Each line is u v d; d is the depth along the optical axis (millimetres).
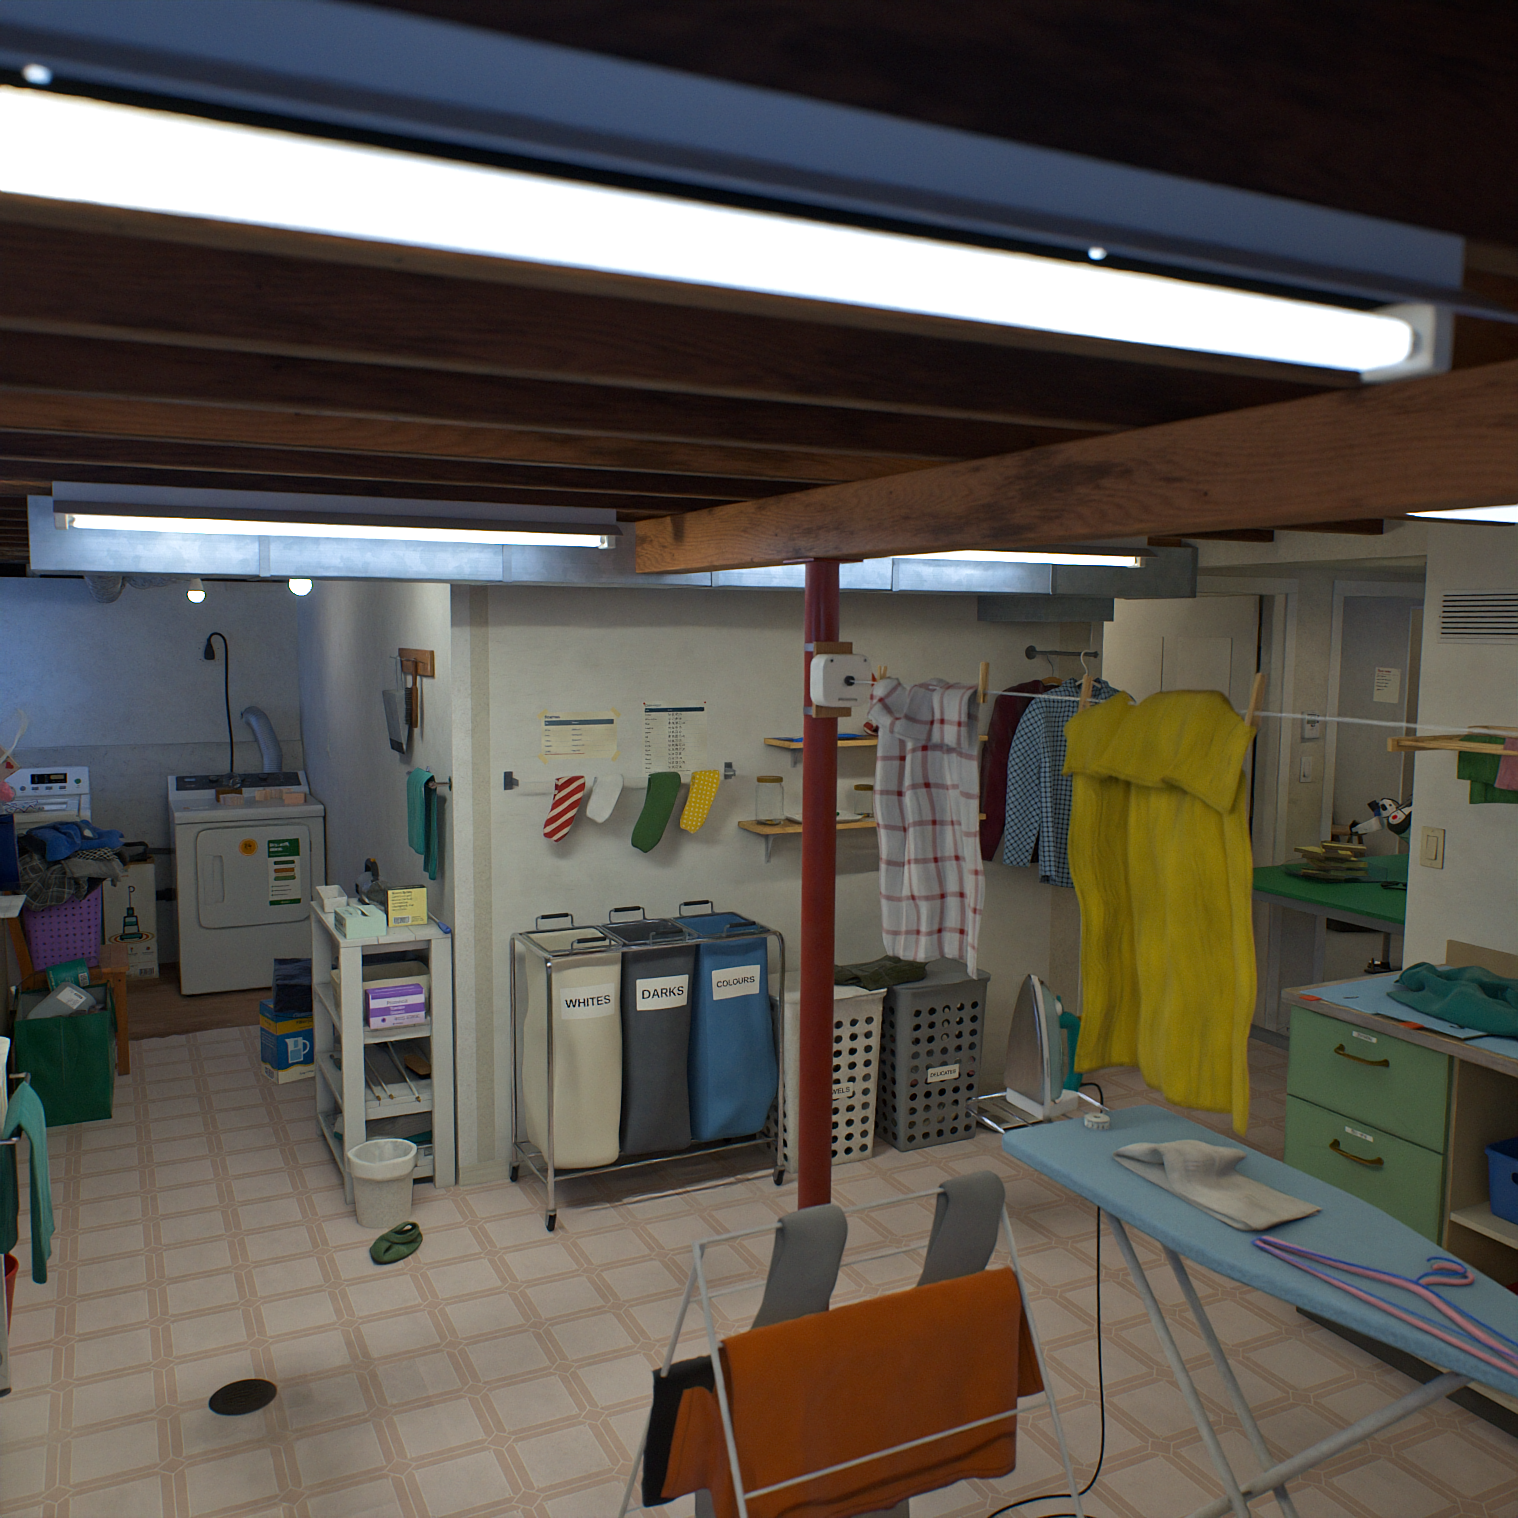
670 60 692
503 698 4233
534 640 4260
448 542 3396
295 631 7341
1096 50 811
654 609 4434
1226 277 910
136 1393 3149
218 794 6694
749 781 4655
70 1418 3048
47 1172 2939
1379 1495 2815
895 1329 2032
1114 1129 2474
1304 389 2021
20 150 567
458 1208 4161
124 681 6985
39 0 554
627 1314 3529
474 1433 3004
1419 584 6081
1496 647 3576
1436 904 3768
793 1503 1962
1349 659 9575
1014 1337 2133
